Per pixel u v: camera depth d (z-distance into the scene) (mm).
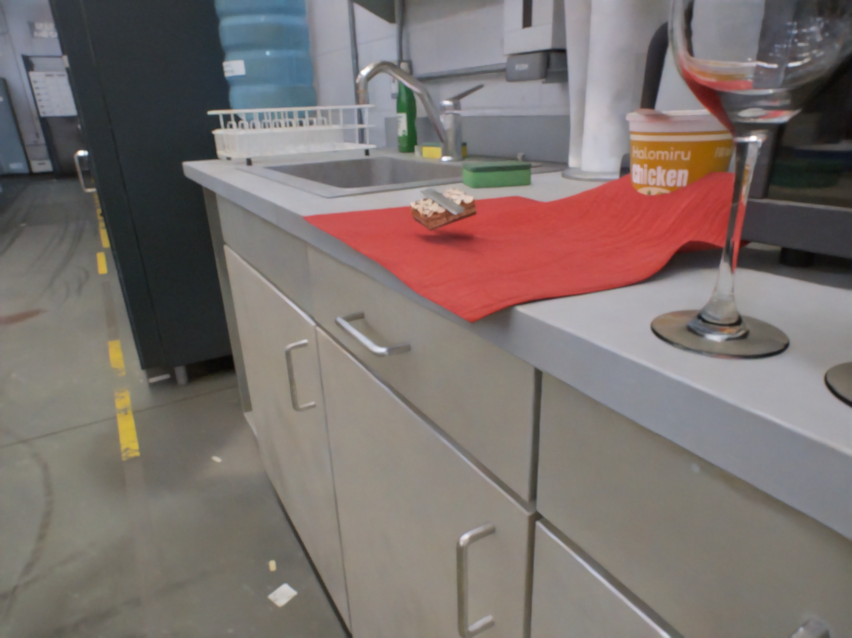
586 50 891
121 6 1780
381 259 470
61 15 1713
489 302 360
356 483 808
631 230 488
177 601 1271
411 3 1509
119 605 1267
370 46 1763
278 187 942
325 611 1231
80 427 2004
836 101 337
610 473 338
